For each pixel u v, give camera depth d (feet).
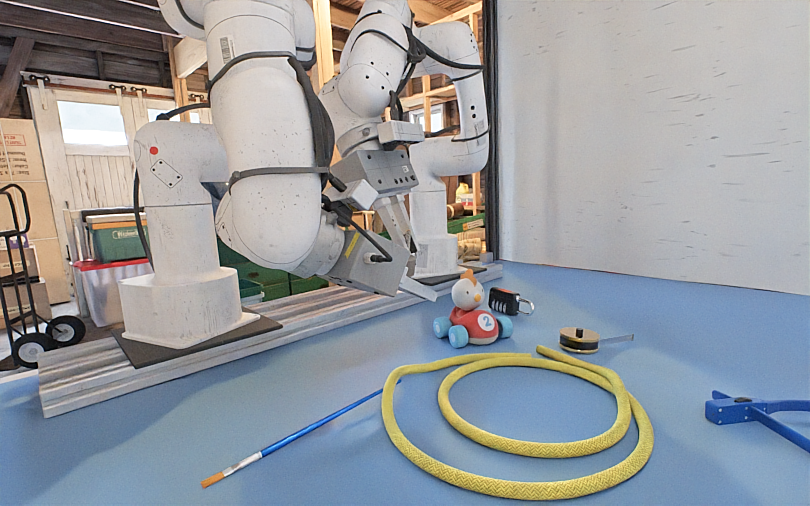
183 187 1.693
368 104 1.752
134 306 1.736
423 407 1.340
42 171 14.802
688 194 2.707
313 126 1.124
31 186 14.573
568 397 1.361
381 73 1.753
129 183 17.127
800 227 2.336
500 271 3.171
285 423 1.283
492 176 3.687
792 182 2.340
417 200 2.768
